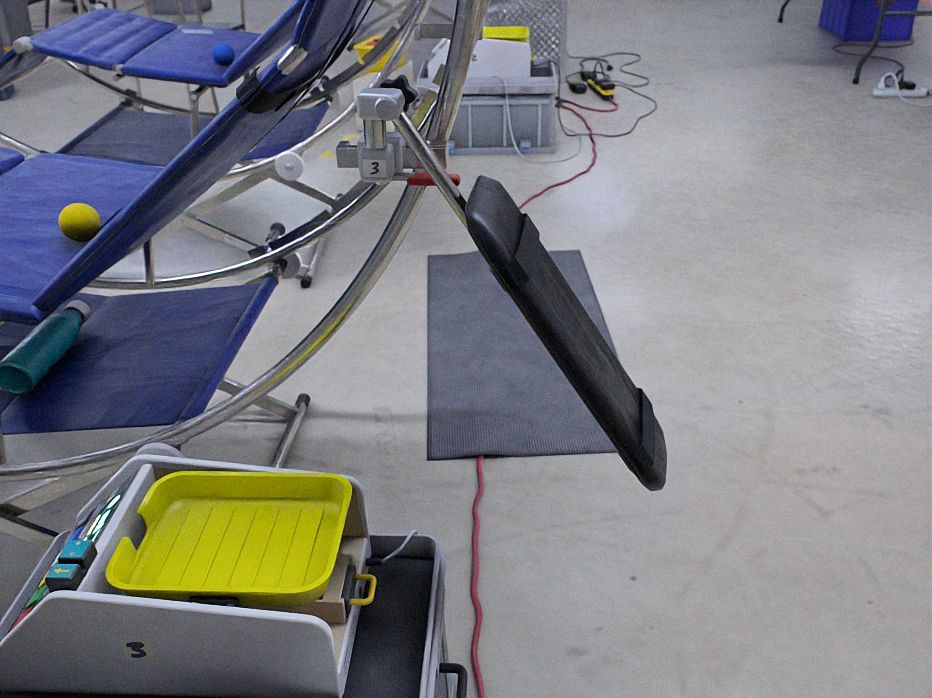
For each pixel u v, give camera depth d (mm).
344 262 2731
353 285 1097
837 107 4079
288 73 1026
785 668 1390
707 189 3206
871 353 2201
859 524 1669
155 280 1861
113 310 1738
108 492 1184
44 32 2472
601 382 1002
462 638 1455
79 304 1653
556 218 3000
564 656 1419
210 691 1019
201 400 1389
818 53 5025
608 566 1589
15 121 4170
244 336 1578
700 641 1439
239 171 2410
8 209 1448
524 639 1450
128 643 979
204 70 2355
